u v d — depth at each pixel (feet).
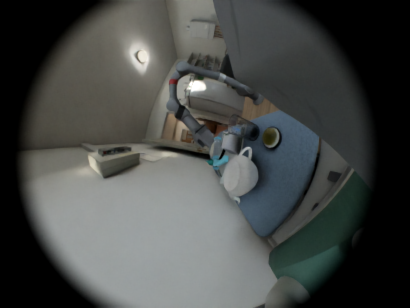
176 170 1.763
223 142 1.673
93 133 1.113
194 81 3.458
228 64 1.886
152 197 0.702
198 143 1.418
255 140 0.644
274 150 0.383
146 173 1.199
